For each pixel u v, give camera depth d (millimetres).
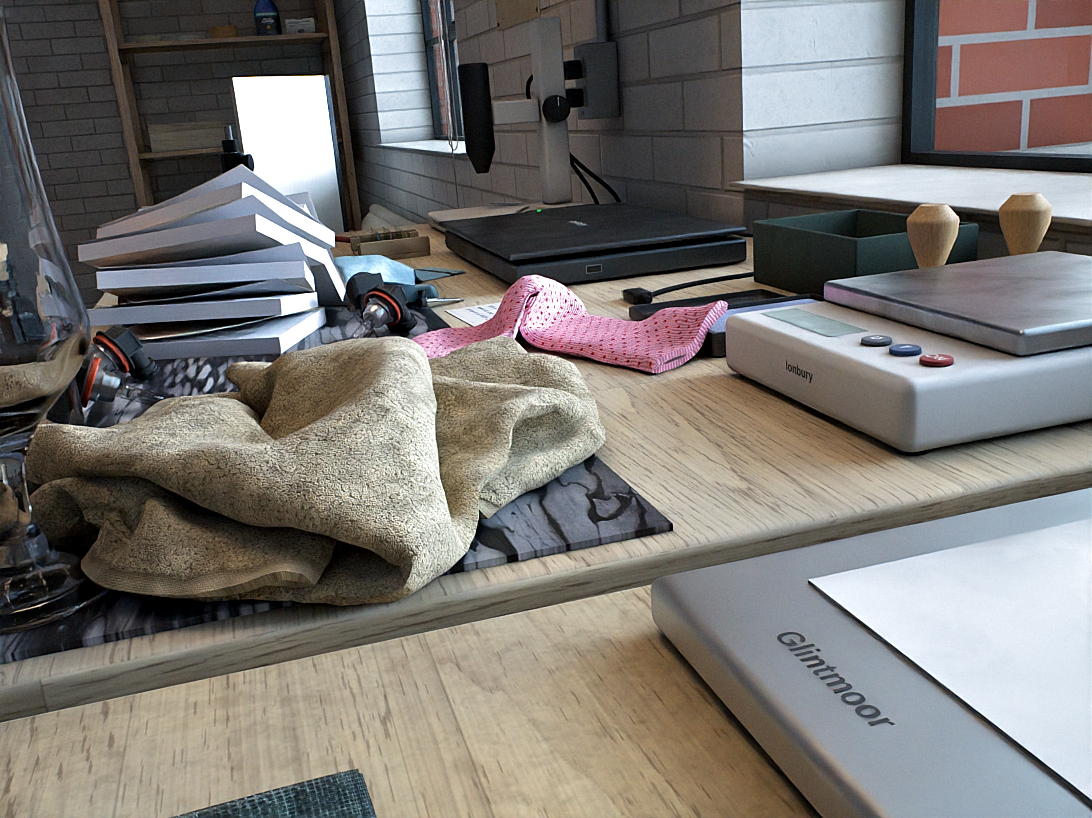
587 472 438
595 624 316
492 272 972
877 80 1174
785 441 465
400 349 433
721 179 1212
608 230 980
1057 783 204
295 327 740
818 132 1169
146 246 714
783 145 1161
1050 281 530
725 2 1137
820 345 488
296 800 241
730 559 373
